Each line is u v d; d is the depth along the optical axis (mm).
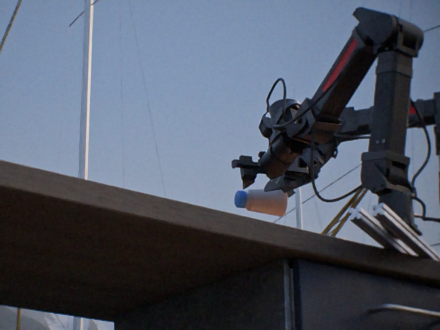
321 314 1668
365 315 1726
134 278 1810
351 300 1717
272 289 1691
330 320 1676
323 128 1970
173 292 1902
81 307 2016
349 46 1932
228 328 1768
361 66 1929
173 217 1526
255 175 2113
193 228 1544
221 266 1736
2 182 1376
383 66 1841
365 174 1805
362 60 1922
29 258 1694
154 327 1960
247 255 1675
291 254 1670
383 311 1754
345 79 1934
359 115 2351
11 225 1529
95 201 1454
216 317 1803
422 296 1823
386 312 1758
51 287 1871
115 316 2088
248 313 1731
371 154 1814
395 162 1830
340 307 1697
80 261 1709
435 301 1840
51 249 1645
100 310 2039
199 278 1809
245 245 1622
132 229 1546
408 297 1801
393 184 1797
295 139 2011
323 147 2338
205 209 1565
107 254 1670
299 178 2265
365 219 1648
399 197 1759
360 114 2351
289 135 2006
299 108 2008
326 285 1693
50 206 1448
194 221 1546
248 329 1722
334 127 1981
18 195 1405
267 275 1709
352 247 1726
